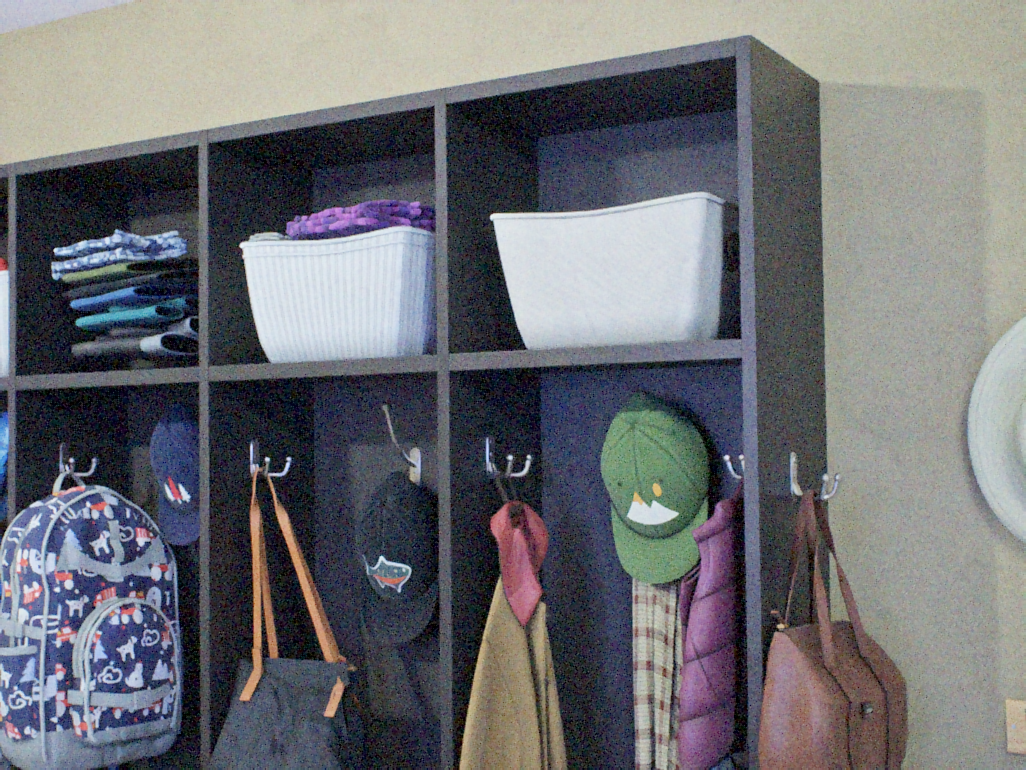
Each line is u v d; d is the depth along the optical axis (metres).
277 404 2.342
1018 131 1.823
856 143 1.937
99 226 2.618
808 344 1.891
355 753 2.128
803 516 1.772
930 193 1.882
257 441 2.290
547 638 1.991
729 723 1.777
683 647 1.844
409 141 2.216
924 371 1.880
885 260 1.911
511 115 2.047
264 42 2.519
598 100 1.963
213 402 2.207
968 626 1.841
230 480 2.236
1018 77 1.825
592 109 2.016
